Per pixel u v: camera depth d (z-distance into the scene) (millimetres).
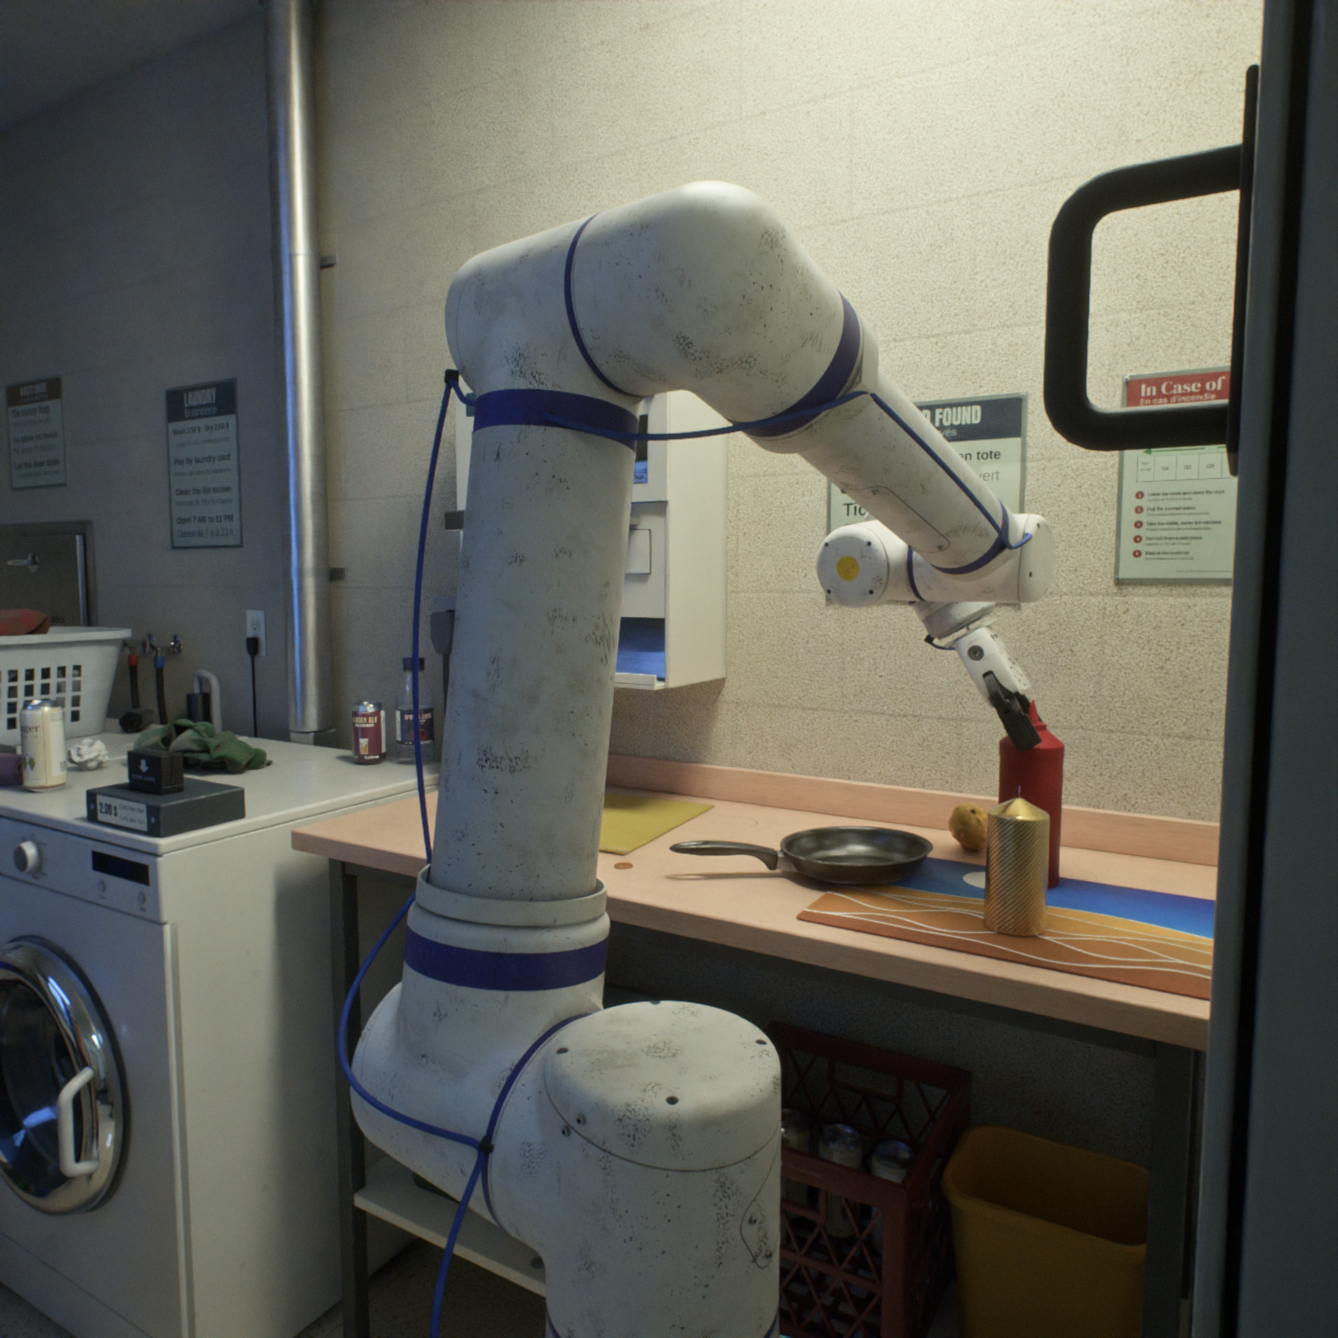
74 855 1501
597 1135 576
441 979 692
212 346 2403
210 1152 1478
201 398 2435
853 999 1651
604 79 1766
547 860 707
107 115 2552
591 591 721
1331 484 132
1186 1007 900
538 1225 616
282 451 2138
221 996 1481
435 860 731
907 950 1036
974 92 1441
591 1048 638
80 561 2746
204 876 1447
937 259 1487
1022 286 1427
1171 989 932
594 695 729
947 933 1078
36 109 2688
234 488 2395
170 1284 1460
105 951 1483
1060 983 952
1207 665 1341
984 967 991
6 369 2909
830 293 693
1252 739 143
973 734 1513
